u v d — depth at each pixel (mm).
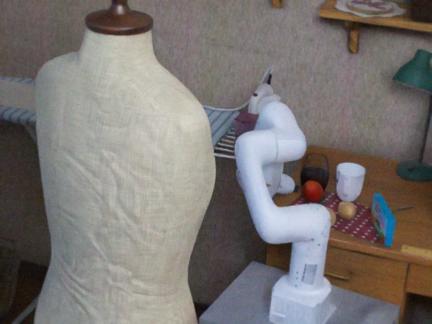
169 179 1424
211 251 3195
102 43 1413
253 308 2163
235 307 2163
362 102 2803
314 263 2063
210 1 2837
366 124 2827
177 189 1443
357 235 2357
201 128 1416
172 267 1536
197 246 3206
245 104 2806
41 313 1673
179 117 1389
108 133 1417
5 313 3245
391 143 2824
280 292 2095
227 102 2952
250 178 2038
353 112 2825
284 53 2824
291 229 2000
